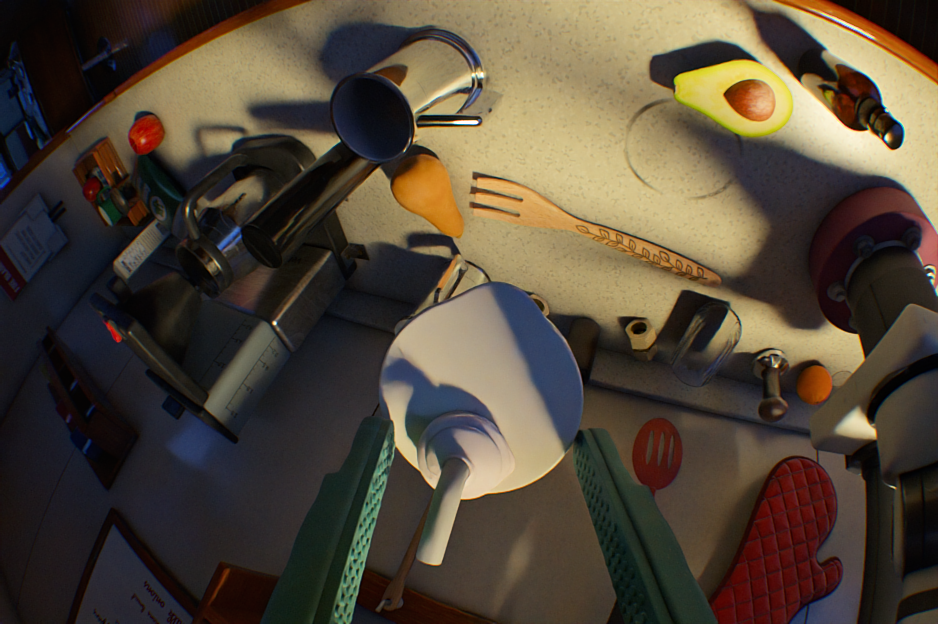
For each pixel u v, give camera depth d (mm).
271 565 408
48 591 283
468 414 133
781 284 367
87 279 903
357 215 546
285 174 479
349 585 74
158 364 318
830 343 387
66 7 971
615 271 458
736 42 217
